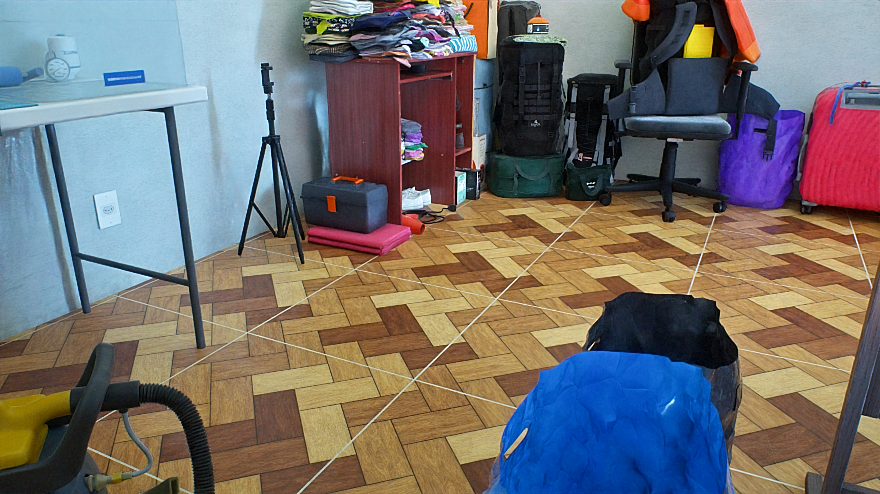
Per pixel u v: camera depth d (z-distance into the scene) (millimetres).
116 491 1303
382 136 2701
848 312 2110
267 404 1596
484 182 3567
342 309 2113
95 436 1472
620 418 1002
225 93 2533
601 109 3439
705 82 2961
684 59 2925
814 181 3048
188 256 1763
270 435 1479
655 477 998
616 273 2421
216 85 2485
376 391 1654
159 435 1477
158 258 2366
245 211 2737
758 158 3165
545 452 1018
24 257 1923
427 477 1347
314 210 2743
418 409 1579
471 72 3229
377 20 2431
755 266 2495
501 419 1542
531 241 2760
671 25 2944
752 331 1979
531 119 3306
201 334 1847
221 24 2460
